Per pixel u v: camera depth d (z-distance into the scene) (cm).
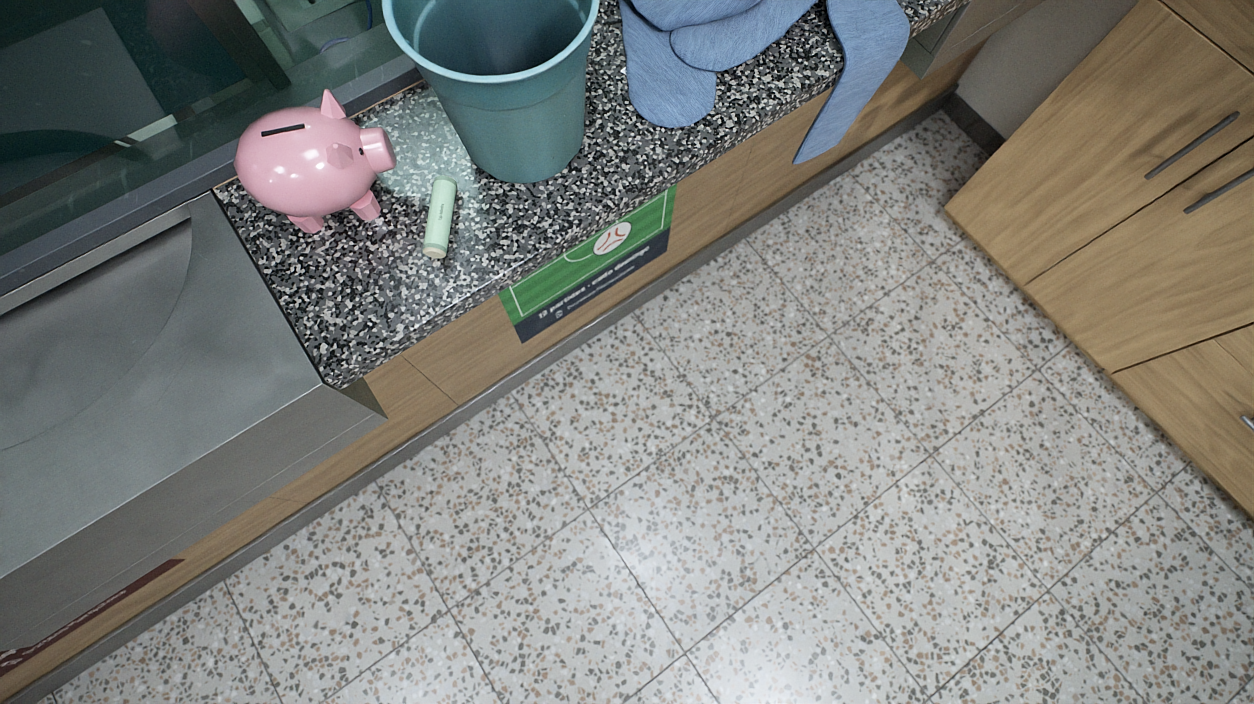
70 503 48.9
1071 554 146.6
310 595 141.2
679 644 139.3
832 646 139.4
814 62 63.7
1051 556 146.4
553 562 144.2
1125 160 120.8
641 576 143.5
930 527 148.0
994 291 168.1
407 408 128.0
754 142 125.1
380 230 56.8
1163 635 141.4
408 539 145.5
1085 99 120.6
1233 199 109.5
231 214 57.0
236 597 140.8
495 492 149.0
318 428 58.6
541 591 142.1
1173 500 151.0
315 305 54.3
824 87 65.0
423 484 149.4
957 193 160.0
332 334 53.5
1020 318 165.7
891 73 140.4
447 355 118.8
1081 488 151.6
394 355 55.5
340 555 144.0
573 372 158.9
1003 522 148.7
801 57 63.9
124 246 57.4
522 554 144.6
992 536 147.6
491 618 140.2
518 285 112.7
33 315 56.6
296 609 140.2
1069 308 151.2
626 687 136.2
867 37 63.3
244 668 136.3
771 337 162.8
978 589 143.8
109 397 51.6
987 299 167.3
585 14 49.5
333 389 54.3
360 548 144.5
